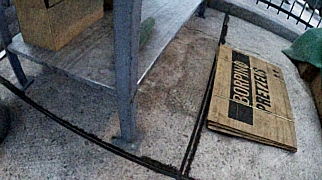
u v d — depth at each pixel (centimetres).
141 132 65.6
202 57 103.2
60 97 71.1
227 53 104.1
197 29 127.2
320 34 88.2
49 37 49.3
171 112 74.3
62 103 69.3
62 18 49.2
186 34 119.2
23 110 63.1
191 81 88.1
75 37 59.4
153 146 63.3
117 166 56.4
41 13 42.9
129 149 60.5
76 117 66.1
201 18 143.5
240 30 141.5
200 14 145.4
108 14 74.3
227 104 76.3
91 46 56.4
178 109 75.7
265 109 77.7
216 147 66.0
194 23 133.9
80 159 55.5
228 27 140.5
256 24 160.7
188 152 64.0
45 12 42.3
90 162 55.5
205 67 97.2
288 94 94.2
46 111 65.3
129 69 38.1
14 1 40.6
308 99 95.1
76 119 65.6
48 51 52.7
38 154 52.8
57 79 77.7
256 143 68.9
